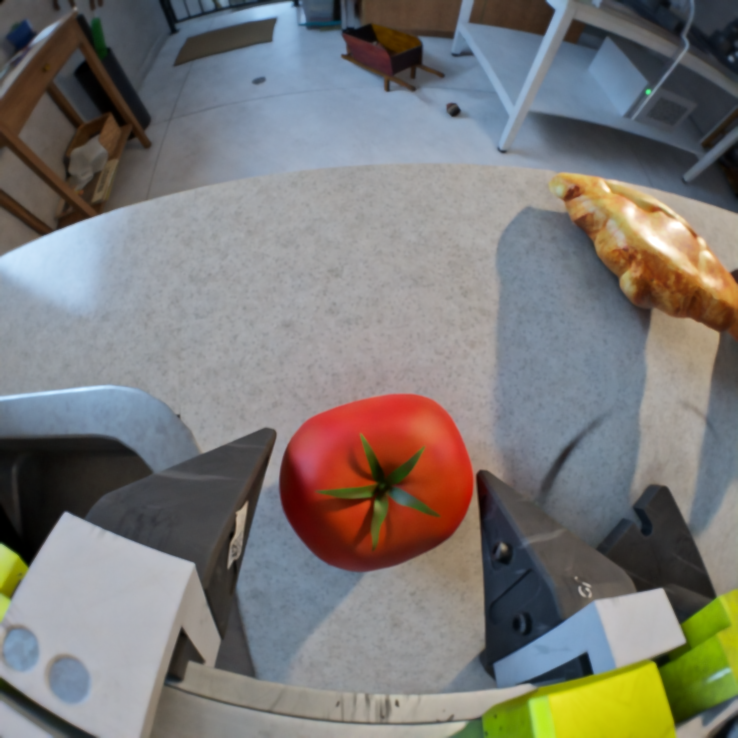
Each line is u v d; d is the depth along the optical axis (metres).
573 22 1.152
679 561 0.128
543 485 0.143
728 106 1.129
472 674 0.125
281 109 1.256
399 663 0.126
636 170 1.303
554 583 0.060
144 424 0.139
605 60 1.007
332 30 1.402
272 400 0.146
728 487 0.145
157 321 0.150
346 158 1.207
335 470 0.090
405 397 0.109
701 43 0.555
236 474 0.074
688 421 0.152
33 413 0.135
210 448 0.141
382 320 0.154
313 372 0.148
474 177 0.171
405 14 1.236
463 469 0.097
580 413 0.150
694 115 1.460
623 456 0.147
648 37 0.558
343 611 0.130
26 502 0.245
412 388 0.149
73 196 0.775
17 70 0.373
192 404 0.144
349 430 0.095
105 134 0.913
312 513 0.087
